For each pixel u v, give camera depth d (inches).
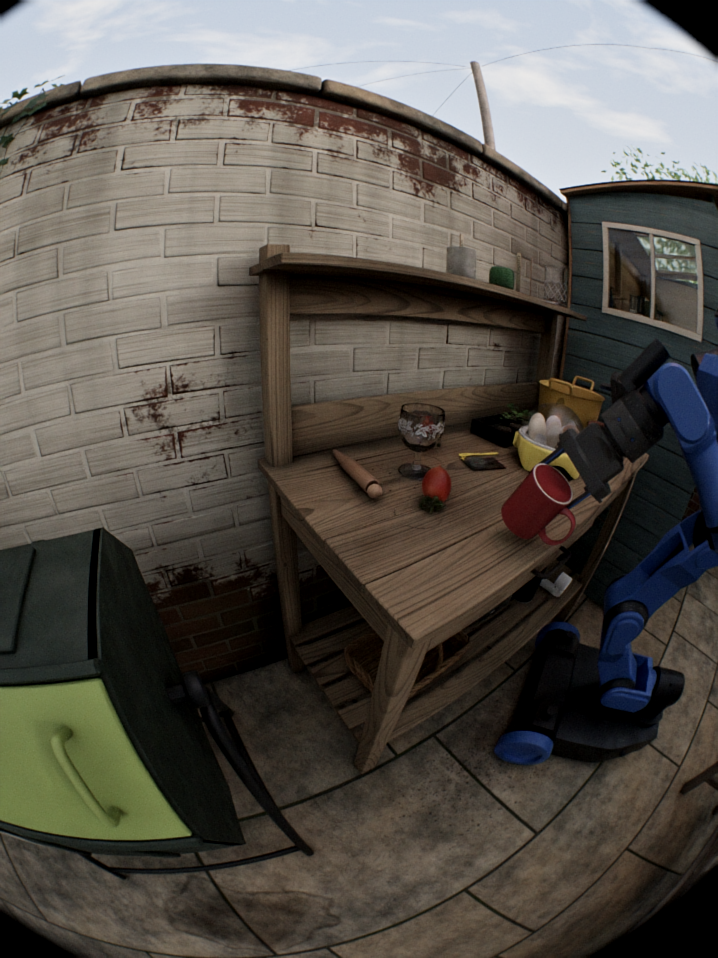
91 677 7.66
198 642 38.94
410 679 19.39
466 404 41.71
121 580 15.25
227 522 34.62
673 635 38.66
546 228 40.87
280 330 26.08
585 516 23.05
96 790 5.32
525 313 41.50
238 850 18.63
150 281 22.46
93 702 7.02
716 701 18.28
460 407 41.34
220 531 34.72
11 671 5.99
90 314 20.94
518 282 31.68
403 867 16.70
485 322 38.19
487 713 37.16
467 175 30.82
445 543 21.10
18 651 7.10
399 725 29.32
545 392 40.21
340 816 24.71
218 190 21.40
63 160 12.88
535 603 44.22
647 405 12.65
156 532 30.97
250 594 40.05
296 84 17.24
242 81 15.52
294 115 20.12
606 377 45.61
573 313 37.55
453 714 38.00
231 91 16.23
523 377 50.35
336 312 28.91
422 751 33.10
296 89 18.11
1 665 6.22
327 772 30.84
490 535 21.62
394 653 17.95
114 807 5.18
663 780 12.61
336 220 27.30
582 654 36.92
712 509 9.86
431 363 39.57
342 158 24.36
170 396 27.23
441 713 38.43
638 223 29.00
